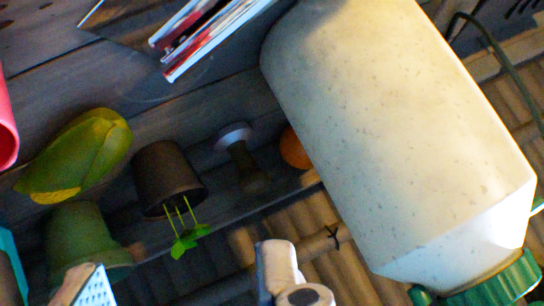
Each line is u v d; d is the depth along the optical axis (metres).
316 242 0.879
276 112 0.633
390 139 0.361
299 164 0.670
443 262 0.352
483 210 0.328
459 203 0.334
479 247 0.343
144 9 0.331
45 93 0.364
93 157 0.387
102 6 0.307
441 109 0.357
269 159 0.720
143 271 0.867
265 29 0.438
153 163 0.526
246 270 0.858
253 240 0.897
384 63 0.374
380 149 0.365
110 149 0.389
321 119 0.403
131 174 0.591
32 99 0.362
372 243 0.385
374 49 0.379
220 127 0.591
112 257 0.550
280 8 0.417
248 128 0.604
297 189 0.704
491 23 0.774
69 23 0.309
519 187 0.338
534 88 1.054
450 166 0.342
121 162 0.546
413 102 0.360
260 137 0.690
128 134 0.405
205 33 0.368
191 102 0.498
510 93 1.043
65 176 0.397
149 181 0.518
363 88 0.375
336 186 0.410
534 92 1.052
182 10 0.353
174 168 0.526
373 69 0.375
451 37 0.681
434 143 0.349
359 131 0.376
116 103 0.430
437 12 0.549
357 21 0.388
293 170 0.715
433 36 0.398
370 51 0.379
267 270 0.134
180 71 0.383
